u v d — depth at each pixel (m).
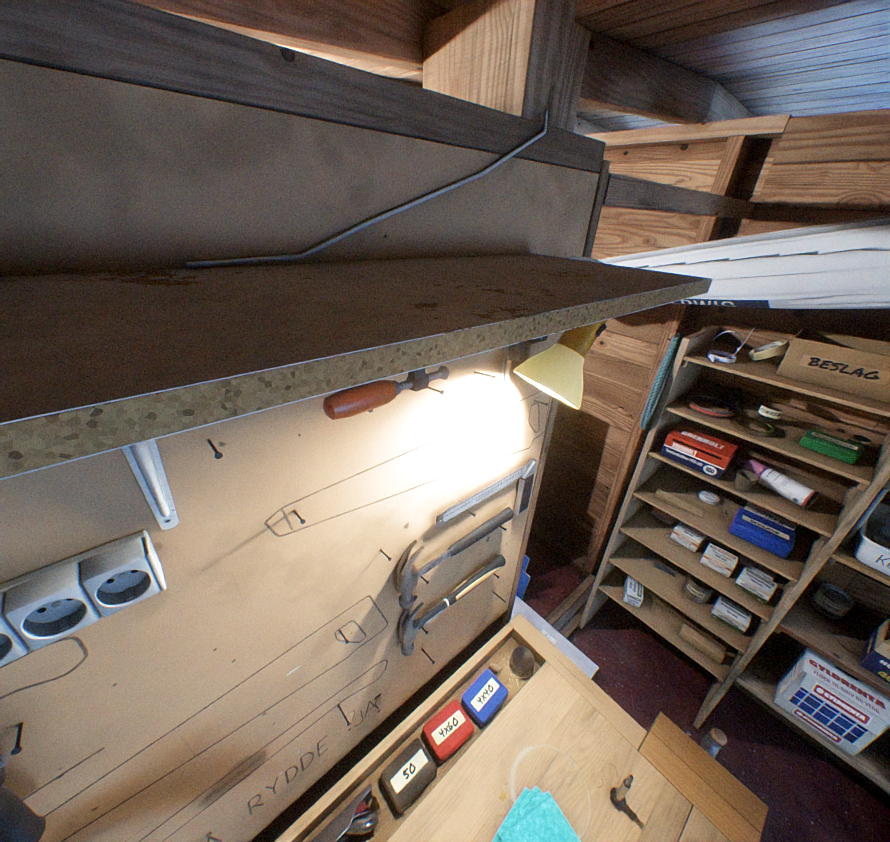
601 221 1.774
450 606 0.932
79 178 0.269
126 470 0.359
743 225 1.397
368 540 0.630
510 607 1.214
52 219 0.268
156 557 0.395
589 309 0.283
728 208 1.132
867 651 1.177
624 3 0.739
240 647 0.537
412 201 0.435
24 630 0.321
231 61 0.297
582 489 2.272
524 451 0.871
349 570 0.628
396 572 0.721
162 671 0.469
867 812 1.427
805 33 0.897
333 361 0.159
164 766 0.531
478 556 0.927
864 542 1.086
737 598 1.374
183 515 0.411
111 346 0.155
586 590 2.163
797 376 1.136
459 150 0.459
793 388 1.094
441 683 1.126
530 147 0.532
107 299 0.221
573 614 2.029
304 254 0.377
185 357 0.149
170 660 0.471
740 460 1.421
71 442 0.112
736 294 1.072
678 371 1.320
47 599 0.321
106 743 0.457
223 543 0.456
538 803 0.794
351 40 0.568
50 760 0.420
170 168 0.298
